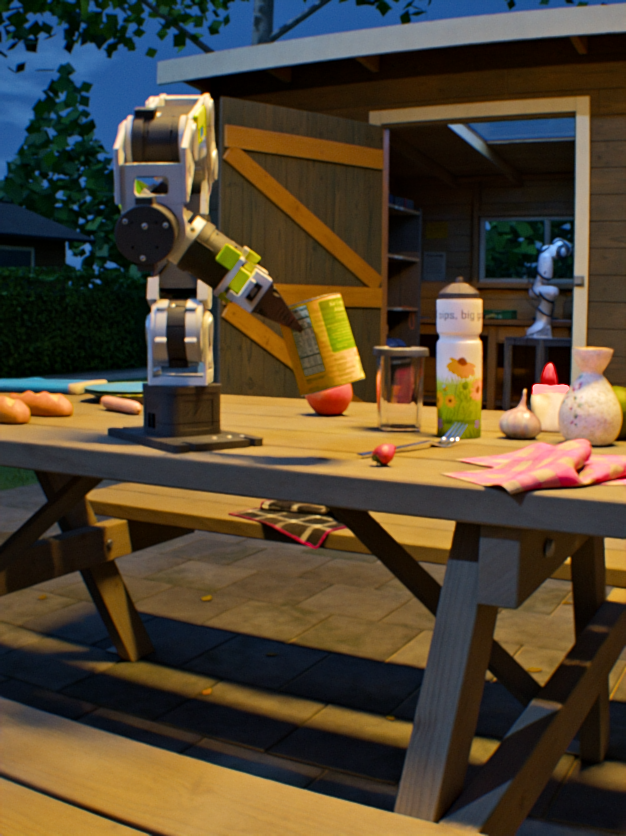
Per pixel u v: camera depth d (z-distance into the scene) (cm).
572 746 190.3
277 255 471.5
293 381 487.0
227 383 460.0
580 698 129.0
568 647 252.6
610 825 158.5
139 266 92.0
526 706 129.6
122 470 112.5
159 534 238.4
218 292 100.9
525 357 791.1
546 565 102.5
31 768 90.8
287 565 337.6
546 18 430.3
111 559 221.8
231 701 215.5
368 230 510.1
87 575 223.8
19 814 81.5
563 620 276.0
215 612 282.6
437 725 93.0
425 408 168.8
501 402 756.0
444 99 493.9
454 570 98.7
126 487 247.7
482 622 97.9
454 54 487.9
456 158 732.4
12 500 444.6
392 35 468.6
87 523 220.0
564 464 90.9
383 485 96.3
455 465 104.4
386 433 132.2
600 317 468.6
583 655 137.0
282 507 217.1
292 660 243.4
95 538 216.1
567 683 126.2
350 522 138.0
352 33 478.9
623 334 464.0
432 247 819.3
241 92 552.3
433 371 831.9
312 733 199.0
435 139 679.8
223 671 234.7
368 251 511.7
